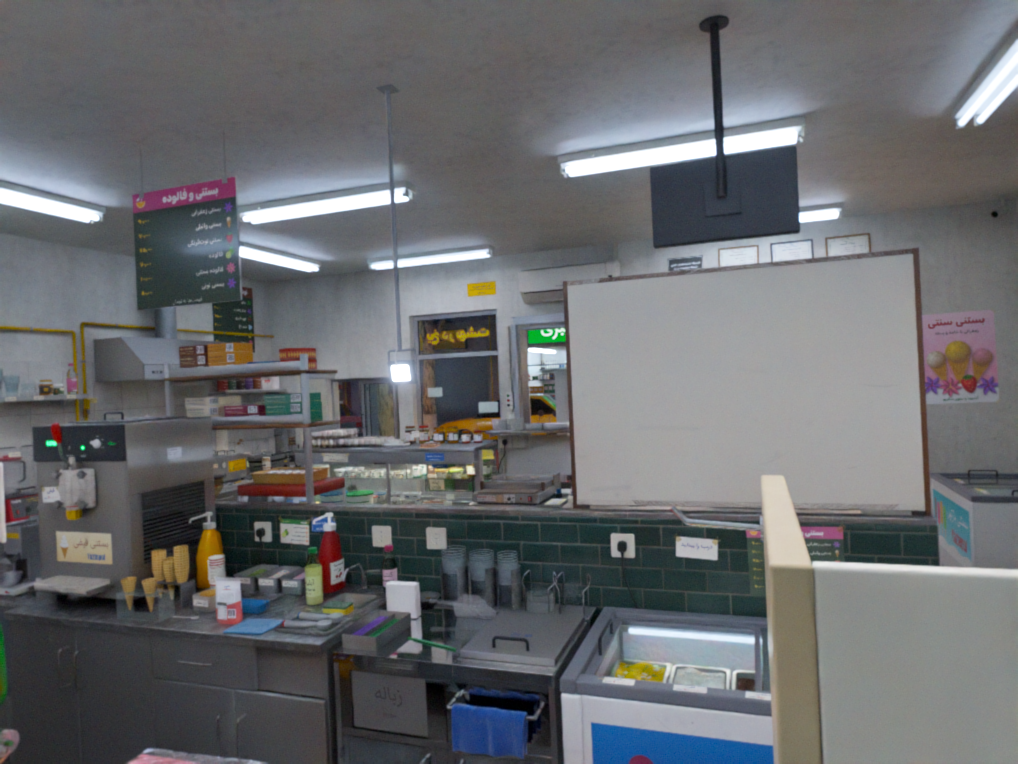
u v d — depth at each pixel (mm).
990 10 2336
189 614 2530
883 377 2234
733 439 2394
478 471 4748
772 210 2301
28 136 3055
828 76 2808
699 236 2382
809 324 2307
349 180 3917
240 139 3208
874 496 2248
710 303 2415
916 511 2318
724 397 2403
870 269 2243
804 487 2319
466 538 2679
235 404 3333
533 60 2549
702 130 3368
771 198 2302
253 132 3129
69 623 2550
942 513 4943
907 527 2163
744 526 458
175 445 2846
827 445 2293
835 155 3864
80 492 2640
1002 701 242
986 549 4241
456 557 2693
